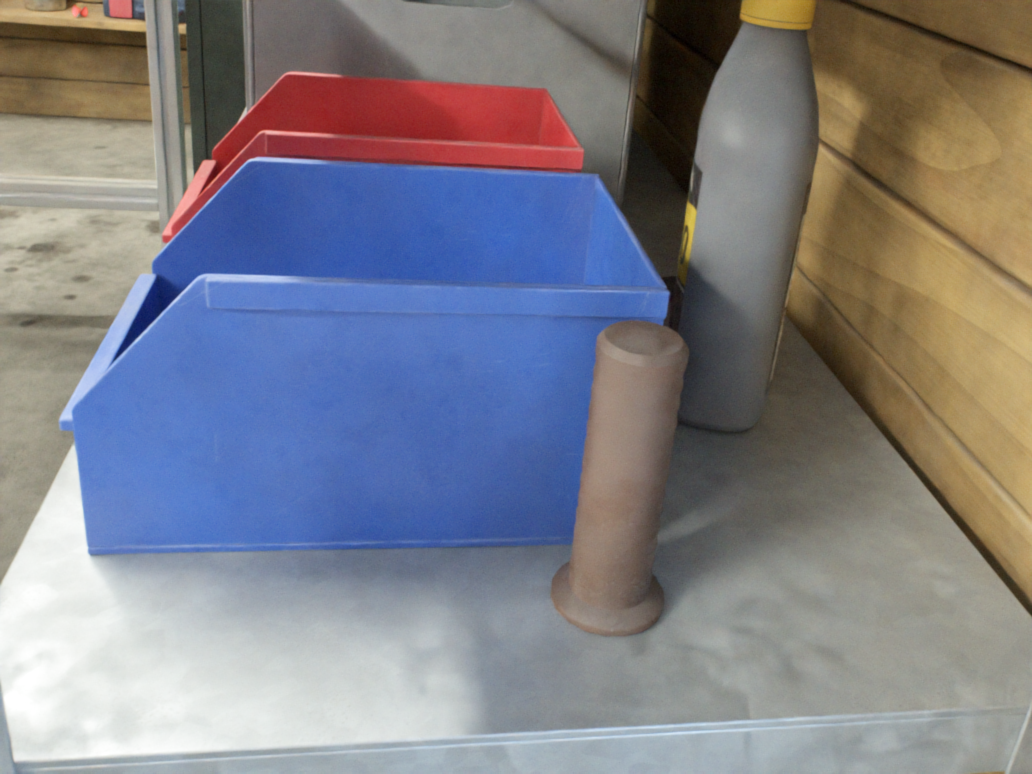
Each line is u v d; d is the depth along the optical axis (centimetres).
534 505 44.1
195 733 34.1
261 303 37.9
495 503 43.8
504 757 36.0
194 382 39.1
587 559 40.1
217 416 39.9
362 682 36.9
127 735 33.8
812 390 61.4
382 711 35.8
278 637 38.5
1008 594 45.4
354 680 37.0
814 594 44.0
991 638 42.6
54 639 37.3
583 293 39.9
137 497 40.8
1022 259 49.1
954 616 43.7
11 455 124.7
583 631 40.5
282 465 41.3
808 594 44.0
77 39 249.7
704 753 37.5
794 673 39.6
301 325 38.8
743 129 49.3
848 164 68.1
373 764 35.1
